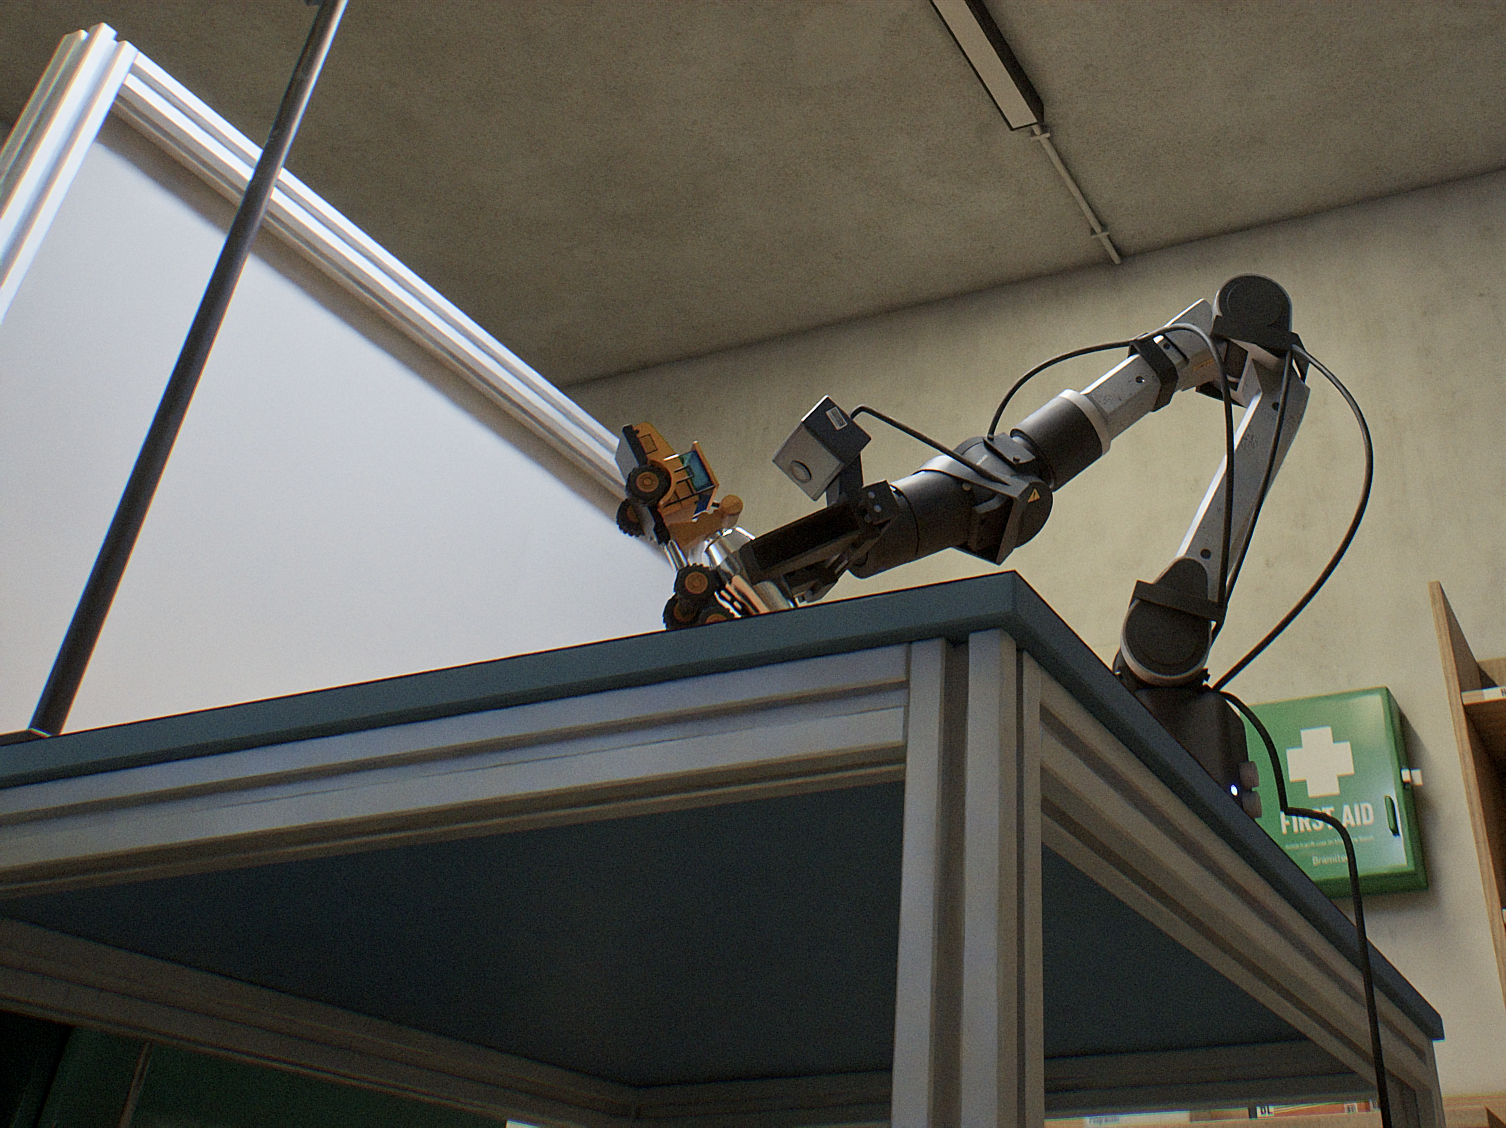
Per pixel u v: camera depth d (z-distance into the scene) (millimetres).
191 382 1048
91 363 1295
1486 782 2650
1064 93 3494
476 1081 1428
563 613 1799
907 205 3819
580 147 3643
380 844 772
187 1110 1338
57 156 1278
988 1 3266
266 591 1408
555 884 1003
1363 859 2797
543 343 4313
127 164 1379
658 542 1023
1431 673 3067
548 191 3775
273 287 1504
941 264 4016
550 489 1833
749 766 679
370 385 1595
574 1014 1333
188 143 1411
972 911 602
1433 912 2811
